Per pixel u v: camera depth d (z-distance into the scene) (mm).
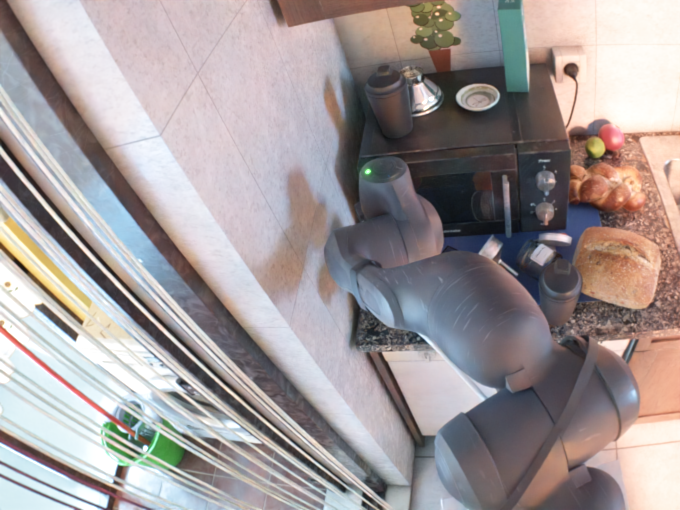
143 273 432
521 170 981
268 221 761
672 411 1369
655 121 1199
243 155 694
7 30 380
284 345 868
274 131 797
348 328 1107
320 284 958
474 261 531
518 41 957
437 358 1187
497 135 990
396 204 751
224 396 1031
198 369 950
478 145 988
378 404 1316
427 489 1687
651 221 1061
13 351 1496
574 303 908
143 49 478
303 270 882
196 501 1871
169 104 527
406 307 574
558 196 1020
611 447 1568
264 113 763
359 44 1188
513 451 408
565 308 909
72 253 656
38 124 470
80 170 524
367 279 627
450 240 1195
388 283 596
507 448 410
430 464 1744
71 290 1756
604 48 1067
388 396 1429
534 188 1014
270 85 788
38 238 306
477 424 436
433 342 636
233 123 668
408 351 1175
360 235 741
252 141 722
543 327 448
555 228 1099
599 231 989
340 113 1148
